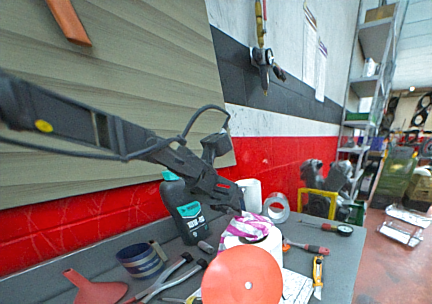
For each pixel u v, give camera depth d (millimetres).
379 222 2636
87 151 361
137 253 439
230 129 684
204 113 559
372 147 3114
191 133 541
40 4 275
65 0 274
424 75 5179
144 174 461
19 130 137
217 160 655
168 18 416
